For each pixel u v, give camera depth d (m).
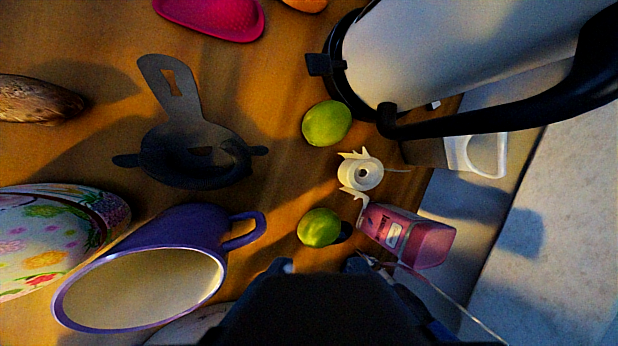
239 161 0.166
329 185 0.253
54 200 0.105
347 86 0.198
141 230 0.117
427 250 0.201
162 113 0.153
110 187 0.149
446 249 0.223
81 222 0.106
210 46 0.158
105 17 0.127
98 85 0.133
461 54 0.115
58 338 0.157
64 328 0.157
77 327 0.089
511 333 0.195
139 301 0.116
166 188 0.167
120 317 0.103
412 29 0.120
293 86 0.198
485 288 0.223
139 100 0.145
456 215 0.312
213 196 0.187
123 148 0.147
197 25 0.148
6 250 0.083
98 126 0.138
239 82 0.174
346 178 0.211
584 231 0.172
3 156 0.121
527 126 0.093
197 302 0.116
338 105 0.168
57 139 0.130
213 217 0.154
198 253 0.173
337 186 0.260
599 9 0.076
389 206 0.284
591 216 0.171
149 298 0.120
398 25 0.125
